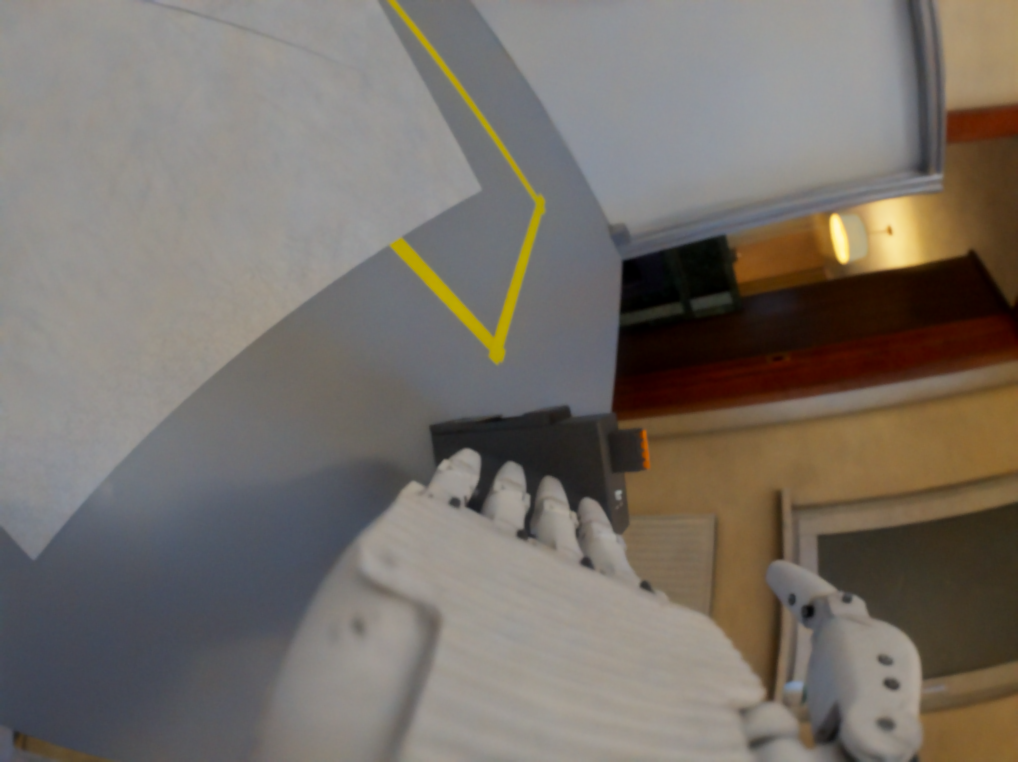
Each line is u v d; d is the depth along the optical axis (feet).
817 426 4.259
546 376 1.266
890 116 1.085
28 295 0.252
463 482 0.411
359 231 0.727
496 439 0.723
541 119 1.627
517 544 0.229
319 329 0.638
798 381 3.905
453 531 0.210
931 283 3.965
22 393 0.243
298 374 0.594
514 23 1.341
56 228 0.279
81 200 0.305
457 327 0.944
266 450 0.529
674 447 5.381
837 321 4.825
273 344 0.563
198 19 0.408
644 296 6.728
